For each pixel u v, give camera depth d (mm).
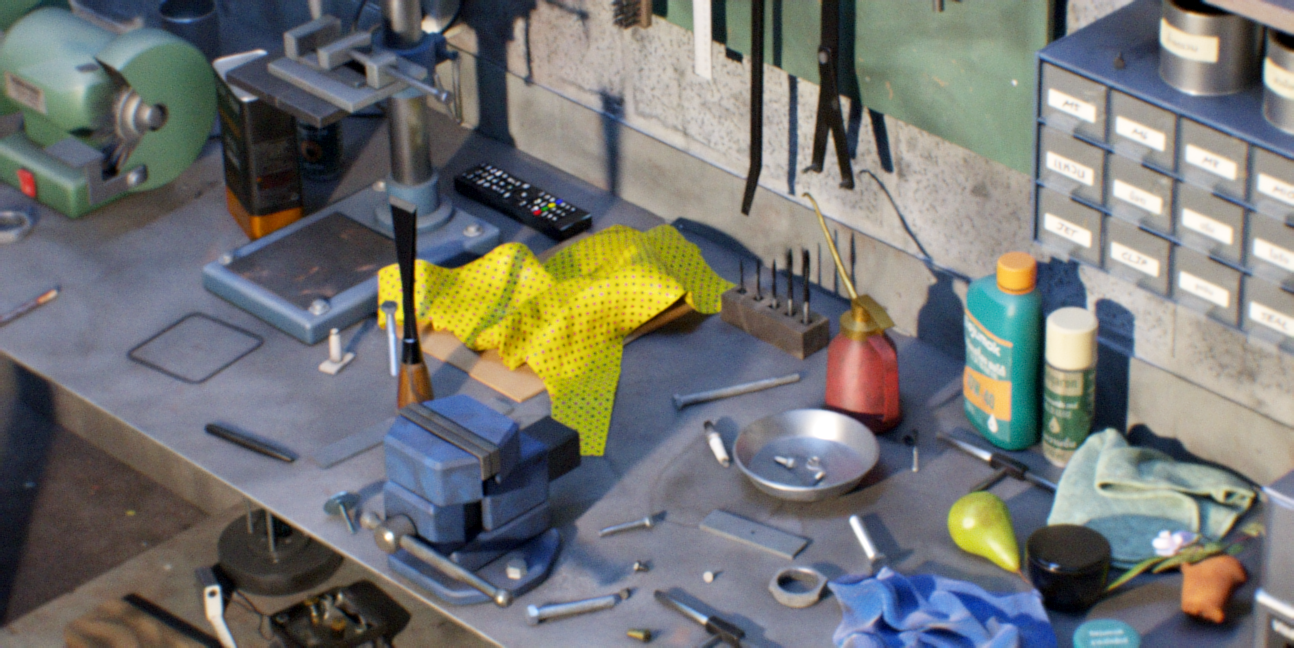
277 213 4334
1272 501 3472
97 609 4832
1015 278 3842
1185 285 3583
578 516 3856
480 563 3745
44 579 5285
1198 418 3866
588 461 3942
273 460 3961
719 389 4036
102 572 5295
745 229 4276
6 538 5375
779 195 4213
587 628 3689
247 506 4947
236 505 5107
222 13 4887
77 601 4927
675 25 4235
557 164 4485
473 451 3664
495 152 4525
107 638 4778
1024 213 3942
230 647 4822
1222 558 3649
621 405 4034
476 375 4086
